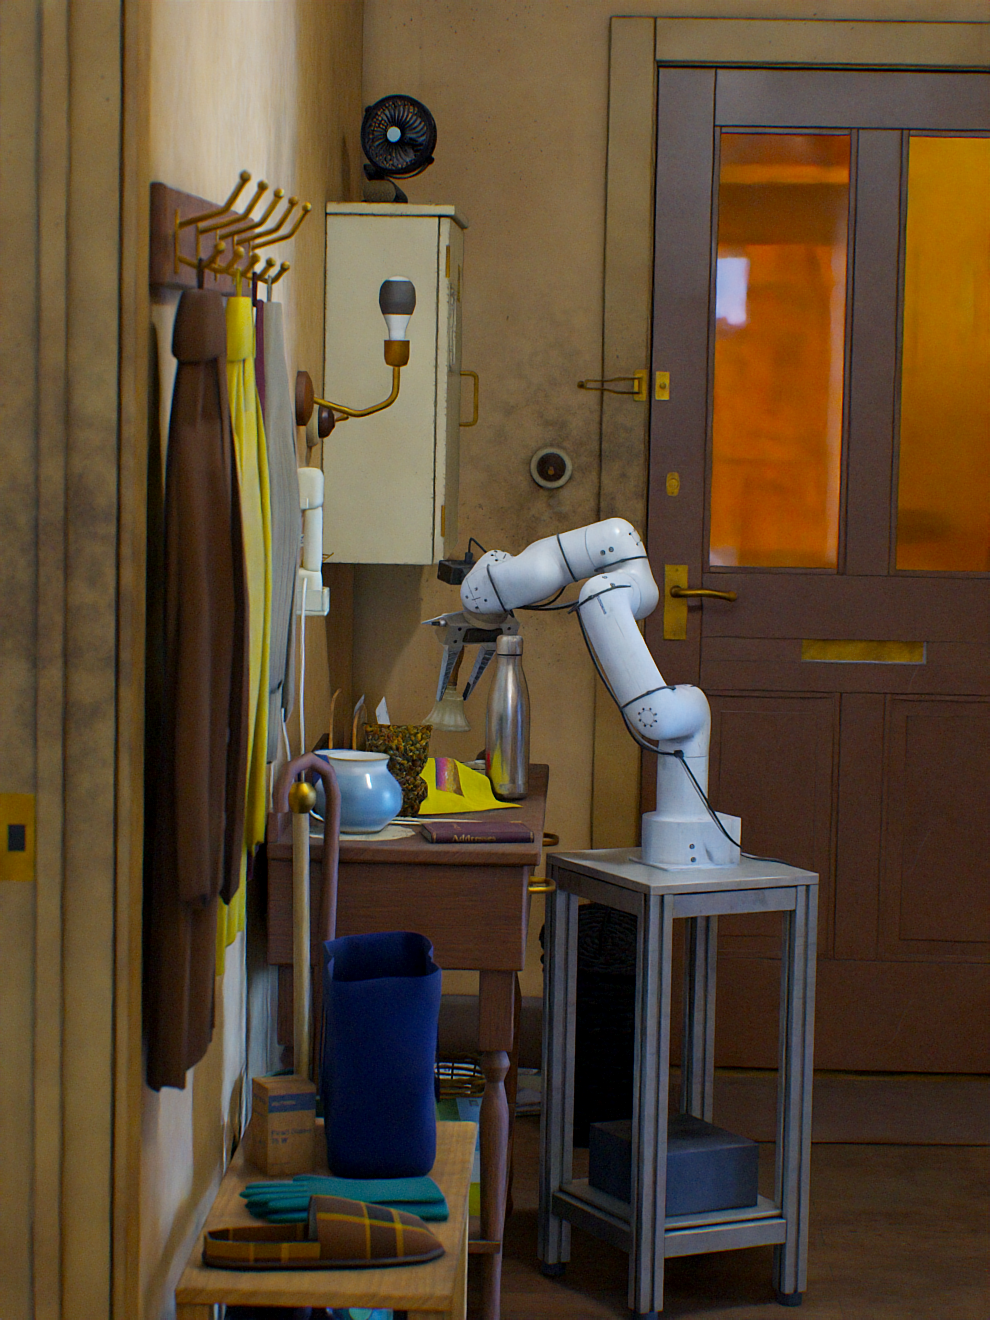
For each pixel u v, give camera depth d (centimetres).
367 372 576.5
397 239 574.1
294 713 534.7
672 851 505.5
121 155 324.2
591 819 669.7
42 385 324.5
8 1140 333.2
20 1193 333.7
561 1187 522.0
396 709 668.7
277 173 485.3
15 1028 332.0
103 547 327.1
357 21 639.9
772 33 651.6
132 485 327.1
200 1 386.6
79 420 325.9
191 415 344.8
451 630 523.9
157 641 360.8
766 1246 542.8
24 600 327.8
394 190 579.9
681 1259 534.0
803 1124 506.9
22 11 322.2
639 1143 496.1
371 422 577.3
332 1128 407.5
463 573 529.7
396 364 524.7
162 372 359.9
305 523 471.9
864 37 651.2
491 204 658.3
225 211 351.5
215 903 355.3
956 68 652.9
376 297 575.2
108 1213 333.6
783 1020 506.6
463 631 525.3
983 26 650.3
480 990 465.3
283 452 424.4
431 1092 407.7
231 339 385.1
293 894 457.1
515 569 512.5
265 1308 408.6
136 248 324.9
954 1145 614.9
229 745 363.6
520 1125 624.3
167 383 364.4
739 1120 629.0
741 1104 642.7
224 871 365.7
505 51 655.3
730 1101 645.0
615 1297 511.7
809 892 503.4
